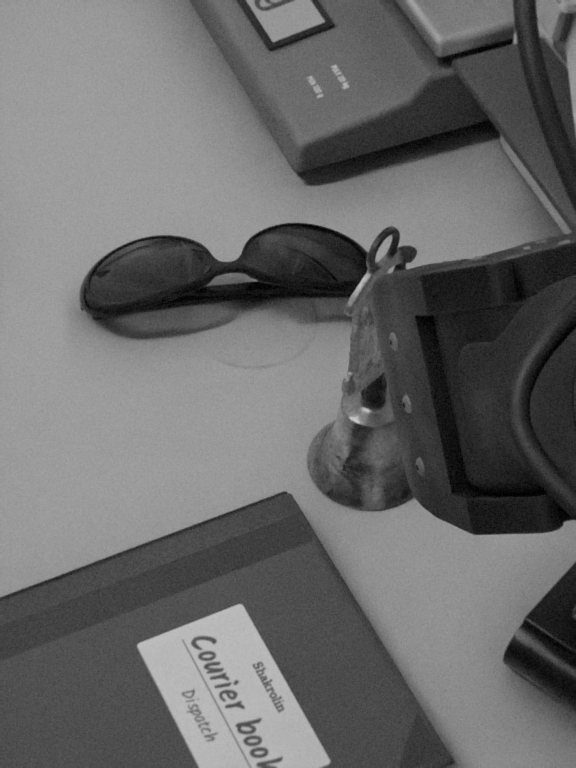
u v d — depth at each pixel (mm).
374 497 845
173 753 747
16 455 863
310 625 788
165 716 758
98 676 769
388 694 767
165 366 900
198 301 924
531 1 461
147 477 856
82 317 918
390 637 805
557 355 506
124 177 983
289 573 804
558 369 502
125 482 854
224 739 752
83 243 951
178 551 811
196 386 892
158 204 970
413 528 842
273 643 782
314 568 806
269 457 866
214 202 972
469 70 888
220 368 900
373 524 843
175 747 749
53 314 919
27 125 1006
